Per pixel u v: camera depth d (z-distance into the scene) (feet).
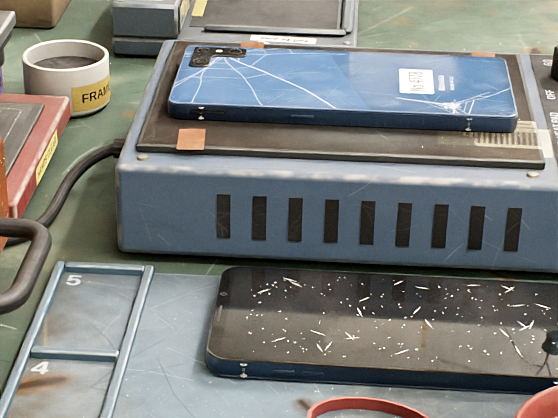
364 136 2.090
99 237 2.165
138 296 1.968
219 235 2.061
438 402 1.774
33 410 1.746
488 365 1.797
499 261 2.049
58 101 2.484
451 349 1.828
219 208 2.039
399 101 2.136
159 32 2.795
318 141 2.071
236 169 2.017
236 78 2.208
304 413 1.749
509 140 2.084
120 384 1.784
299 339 1.841
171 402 1.766
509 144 2.071
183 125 2.115
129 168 2.024
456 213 2.017
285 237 2.056
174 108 2.124
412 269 2.092
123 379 1.806
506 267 2.054
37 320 1.908
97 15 3.054
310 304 1.920
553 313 1.913
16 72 2.756
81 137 2.491
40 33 2.950
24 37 2.928
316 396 1.782
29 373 1.818
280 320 1.882
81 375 1.816
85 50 2.642
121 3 2.778
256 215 2.040
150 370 1.828
